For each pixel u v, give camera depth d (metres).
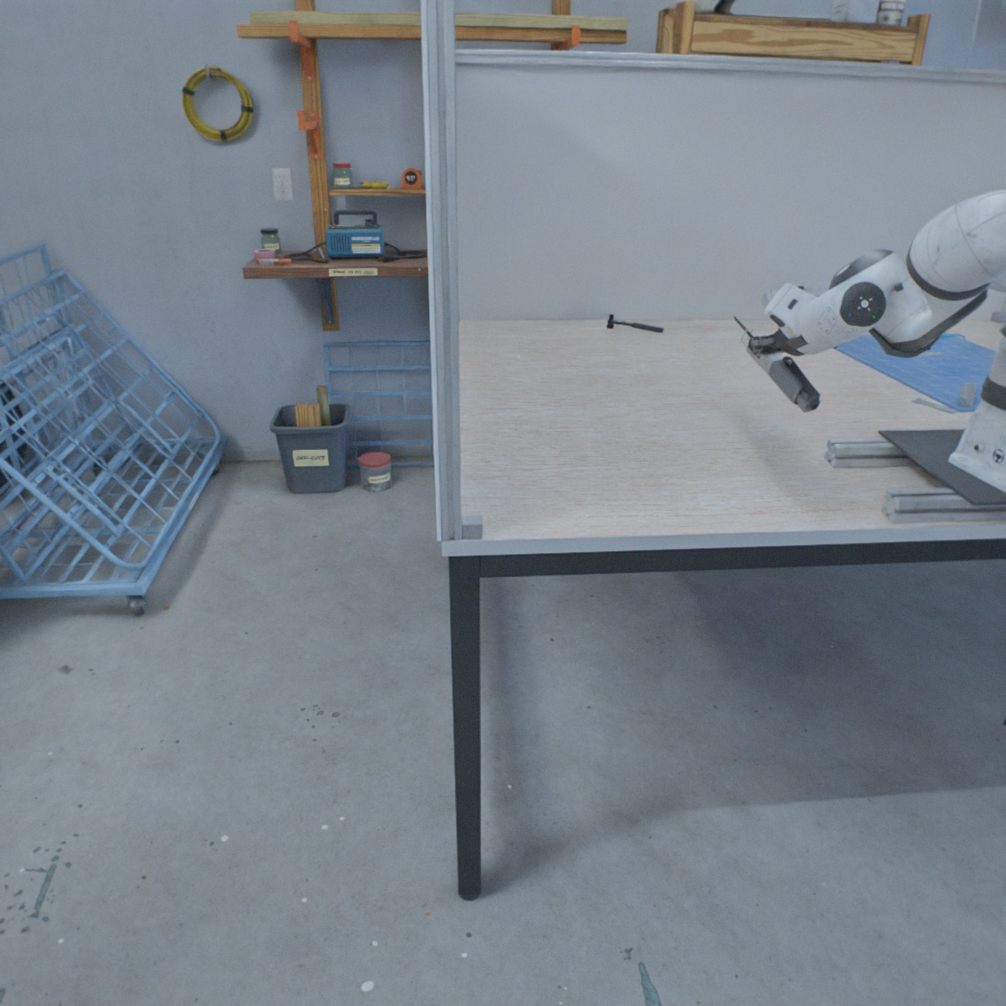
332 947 1.424
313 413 2.973
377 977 1.374
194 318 3.083
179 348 3.132
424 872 1.573
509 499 1.242
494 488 1.277
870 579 2.585
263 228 2.885
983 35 2.863
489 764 1.839
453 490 1.085
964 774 1.814
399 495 3.103
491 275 2.222
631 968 1.395
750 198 2.177
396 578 2.560
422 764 1.836
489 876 1.566
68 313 2.954
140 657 2.173
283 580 2.540
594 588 2.521
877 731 1.945
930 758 1.861
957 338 2.179
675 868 1.587
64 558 2.641
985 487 1.197
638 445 1.447
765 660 2.198
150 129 2.756
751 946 1.433
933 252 0.973
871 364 1.930
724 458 1.398
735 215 2.196
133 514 2.653
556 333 2.154
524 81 1.996
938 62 2.895
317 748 1.876
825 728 1.955
